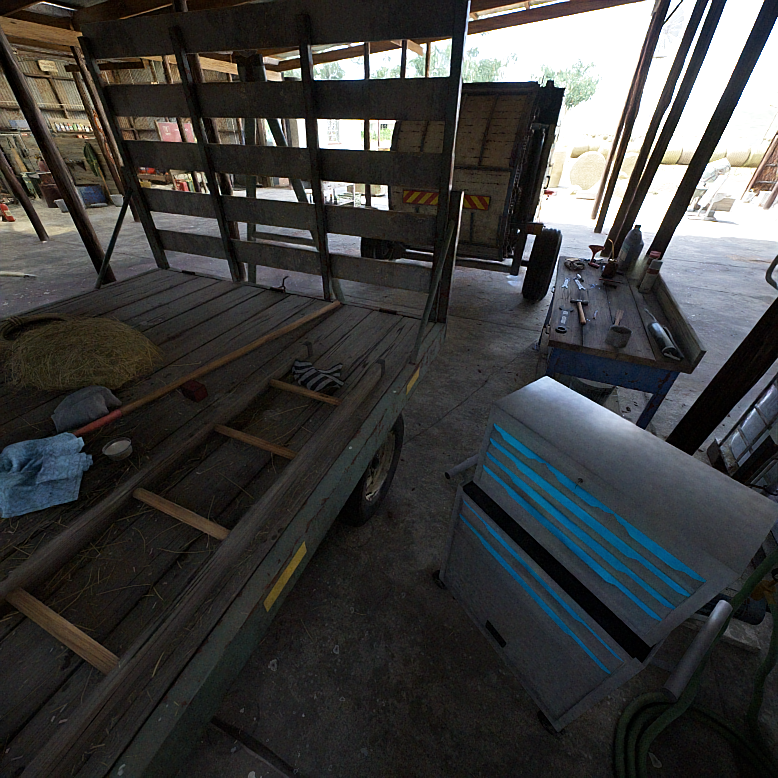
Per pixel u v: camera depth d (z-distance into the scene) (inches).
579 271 108.53
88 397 47.23
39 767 20.32
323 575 66.57
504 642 51.93
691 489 31.26
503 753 47.87
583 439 36.16
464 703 51.99
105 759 22.40
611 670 35.77
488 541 46.84
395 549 70.89
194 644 27.44
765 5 84.83
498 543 45.40
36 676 25.70
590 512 34.44
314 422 48.32
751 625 59.25
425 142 136.44
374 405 51.51
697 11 170.38
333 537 72.88
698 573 27.62
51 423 47.39
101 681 25.54
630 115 250.43
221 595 30.33
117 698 23.90
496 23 304.49
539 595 41.50
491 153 129.05
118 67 290.32
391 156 61.14
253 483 39.91
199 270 205.82
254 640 31.10
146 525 35.51
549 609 40.72
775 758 47.18
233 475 40.76
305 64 57.65
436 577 65.85
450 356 131.70
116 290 85.64
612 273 102.72
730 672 55.46
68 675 25.85
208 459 42.66
